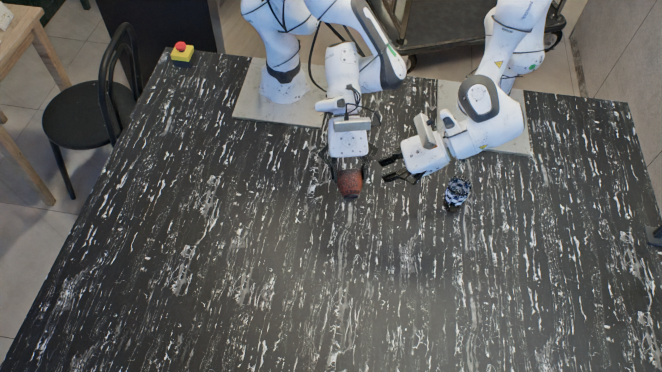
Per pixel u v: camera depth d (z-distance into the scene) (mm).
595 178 1623
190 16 2120
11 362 1237
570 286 1396
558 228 1507
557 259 1445
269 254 1431
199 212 1508
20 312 2068
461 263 1429
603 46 2677
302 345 1280
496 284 1394
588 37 2894
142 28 2293
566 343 1301
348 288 1376
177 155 1634
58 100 2160
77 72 2918
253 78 1839
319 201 1542
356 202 1544
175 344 1273
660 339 1313
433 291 1377
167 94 1797
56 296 1340
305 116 1733
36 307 1321
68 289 1353
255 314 1325
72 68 2937
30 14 2036
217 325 1305
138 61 2090
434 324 1322
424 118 1169
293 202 1538
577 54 3041
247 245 1446
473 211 1535
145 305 1332
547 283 1400
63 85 2337
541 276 1412
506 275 1411
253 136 1691
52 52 2207
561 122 1766
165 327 1299
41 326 1292
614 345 1301
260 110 1745
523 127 1147
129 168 1598
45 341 1269
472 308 1351
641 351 1293
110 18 2321
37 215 2342
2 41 1933
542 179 1615
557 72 3025
